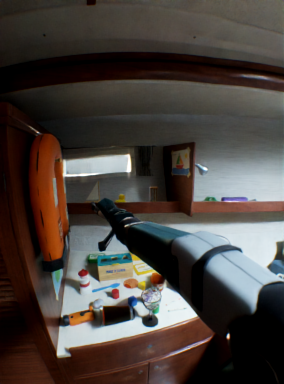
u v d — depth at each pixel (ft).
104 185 4.048
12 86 1.991
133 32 1.862
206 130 4.080
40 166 1.421
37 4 1.346
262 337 0.297
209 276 0.493
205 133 4.077
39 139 1.538
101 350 1.719
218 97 2.746
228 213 3.976
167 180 3.950
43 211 1.451
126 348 1.815
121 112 3.869
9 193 1.207
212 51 2.043
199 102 3.100
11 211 1.235
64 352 1.627
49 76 1.993
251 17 1.438
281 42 1.665
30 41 1.810
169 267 0.681
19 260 1.321
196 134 4.091
